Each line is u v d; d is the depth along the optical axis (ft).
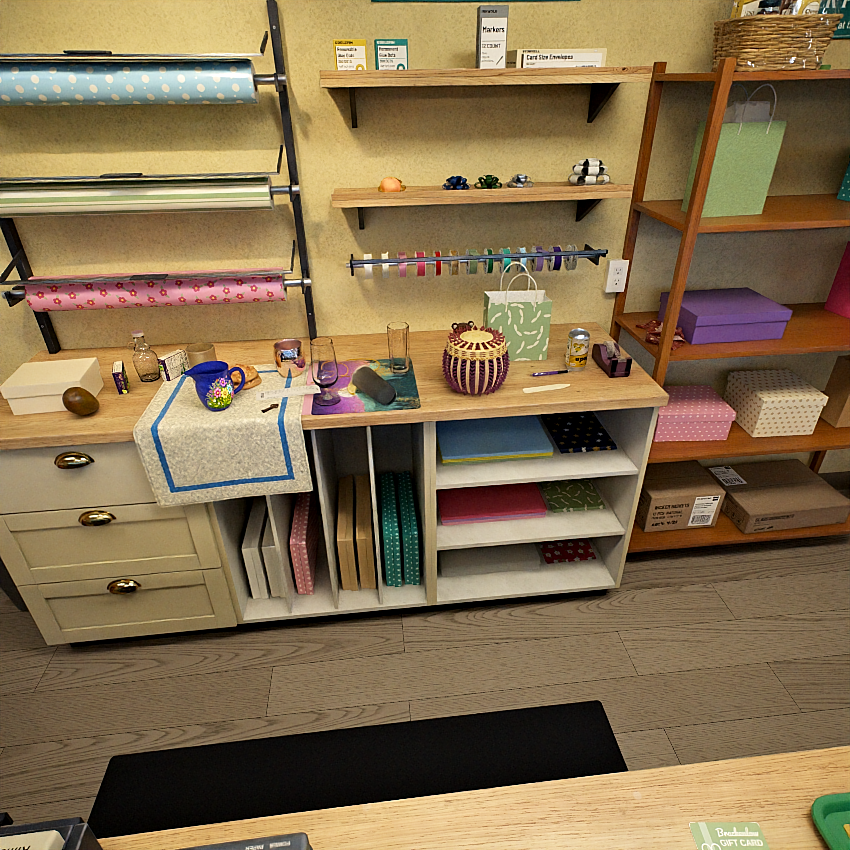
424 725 5.833
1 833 2.101
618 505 6.723
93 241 6.076
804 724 5.839
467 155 6.046
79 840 2.037
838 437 7.068
